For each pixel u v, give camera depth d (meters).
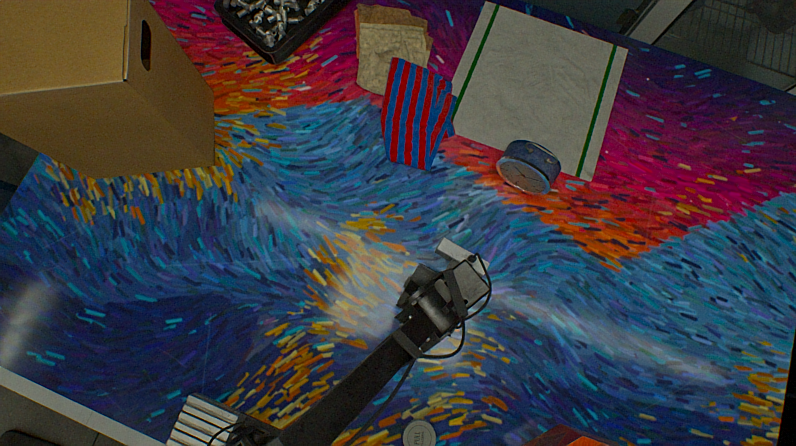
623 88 0.940
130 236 0.851
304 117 0.917
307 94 0.930
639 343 0.808
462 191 0.879
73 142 0.718
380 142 0.904
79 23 0.594
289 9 0.965
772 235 0.861
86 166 0.815
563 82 0.941
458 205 0.871
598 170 0.892
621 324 0.816
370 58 0.865
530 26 0.976
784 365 0.799
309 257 0.843
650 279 0.838
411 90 0.887
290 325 0.811
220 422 0.741
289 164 0.890
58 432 1.551
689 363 0.799
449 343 0.806
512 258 0.846
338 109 0.922
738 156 0.903
